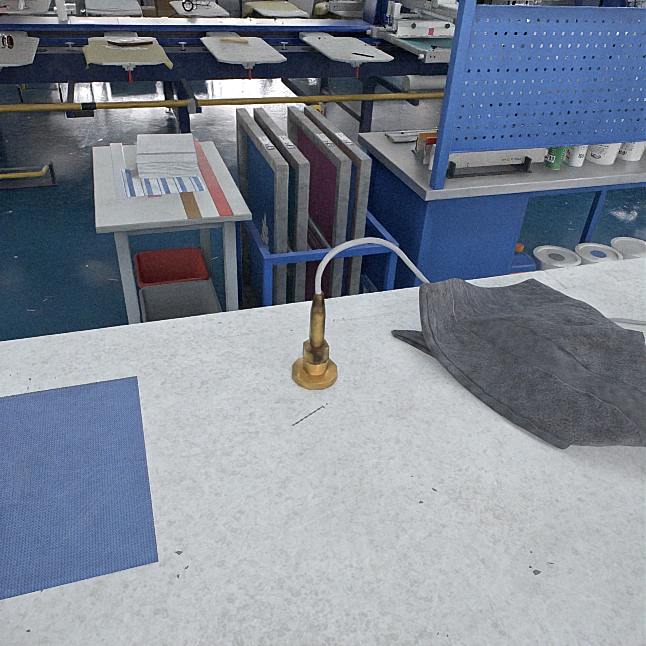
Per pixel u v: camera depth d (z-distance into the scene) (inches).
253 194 102.78
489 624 14.66
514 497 17.95
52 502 16.91
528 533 16.91
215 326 24.46
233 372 22.10
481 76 79.23
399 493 17.85
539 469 18.93
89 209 152.61
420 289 22.88
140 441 19.00
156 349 23.00
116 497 17.17
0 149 185.02
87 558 15.53
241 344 23.54
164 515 16.78
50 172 162.01
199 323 24.58
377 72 191.96
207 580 15.23
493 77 79.86
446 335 23.54
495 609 14.99
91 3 217.14
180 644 13.88
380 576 15.57
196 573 15.37
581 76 84.01
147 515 16.72
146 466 18.17
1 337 106.74
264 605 14.76
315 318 20.46
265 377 21.96
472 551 16.33
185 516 16.79
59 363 22.01
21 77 161.92
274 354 23.12
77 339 23.26
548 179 91.81
